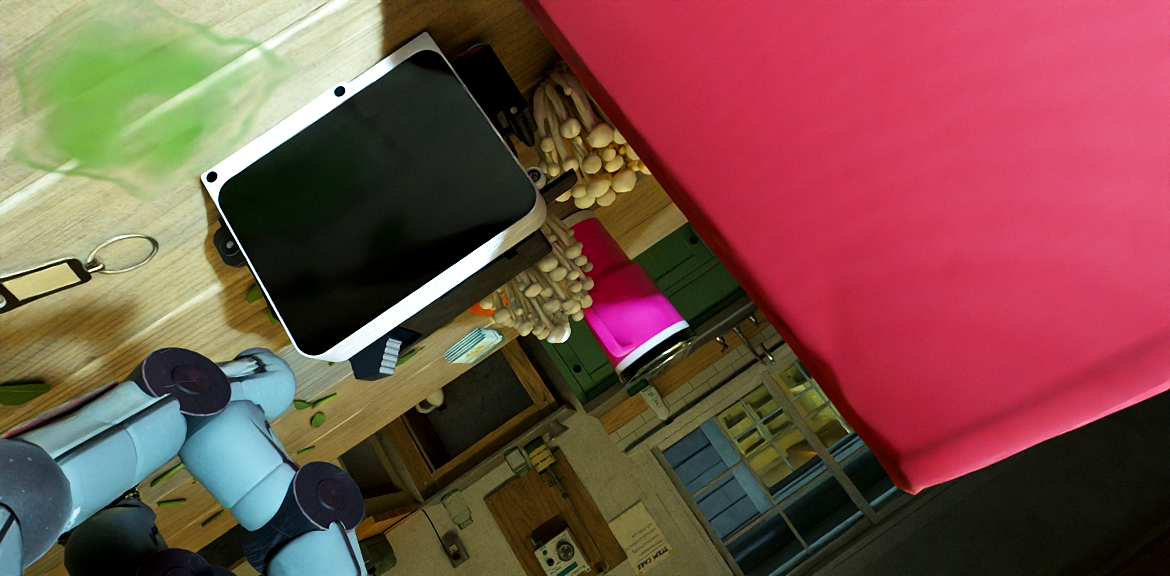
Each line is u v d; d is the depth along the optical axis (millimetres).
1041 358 144
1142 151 127
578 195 442
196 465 120
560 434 3049
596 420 3293
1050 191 137
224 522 905
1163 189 126
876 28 151
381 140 325
